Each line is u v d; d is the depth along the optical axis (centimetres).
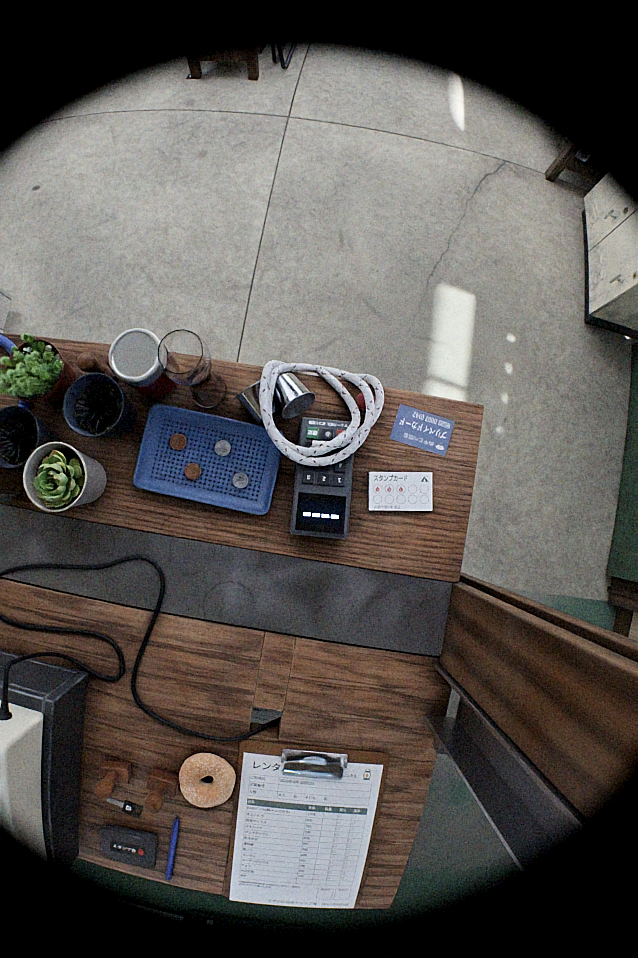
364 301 149.0
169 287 148.8
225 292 148.9
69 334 148.0
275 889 53.7
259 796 54.3
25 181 150.7
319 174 151.0
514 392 148.1
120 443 56.2
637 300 122.6
